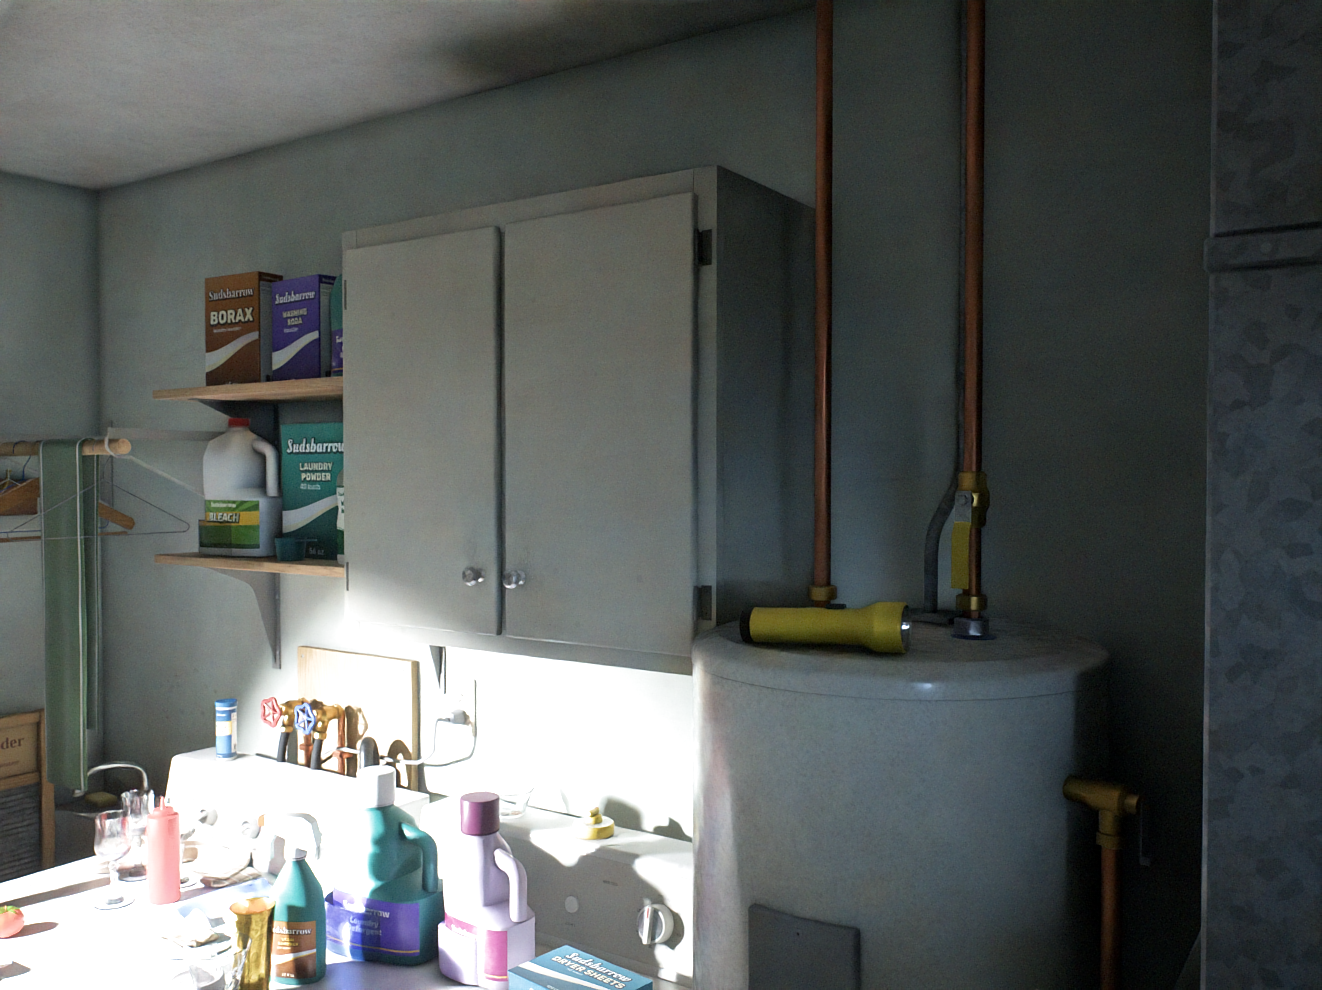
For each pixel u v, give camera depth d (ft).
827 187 4.725
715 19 5.931
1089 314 5.034
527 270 5.492
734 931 4.179
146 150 8.327
